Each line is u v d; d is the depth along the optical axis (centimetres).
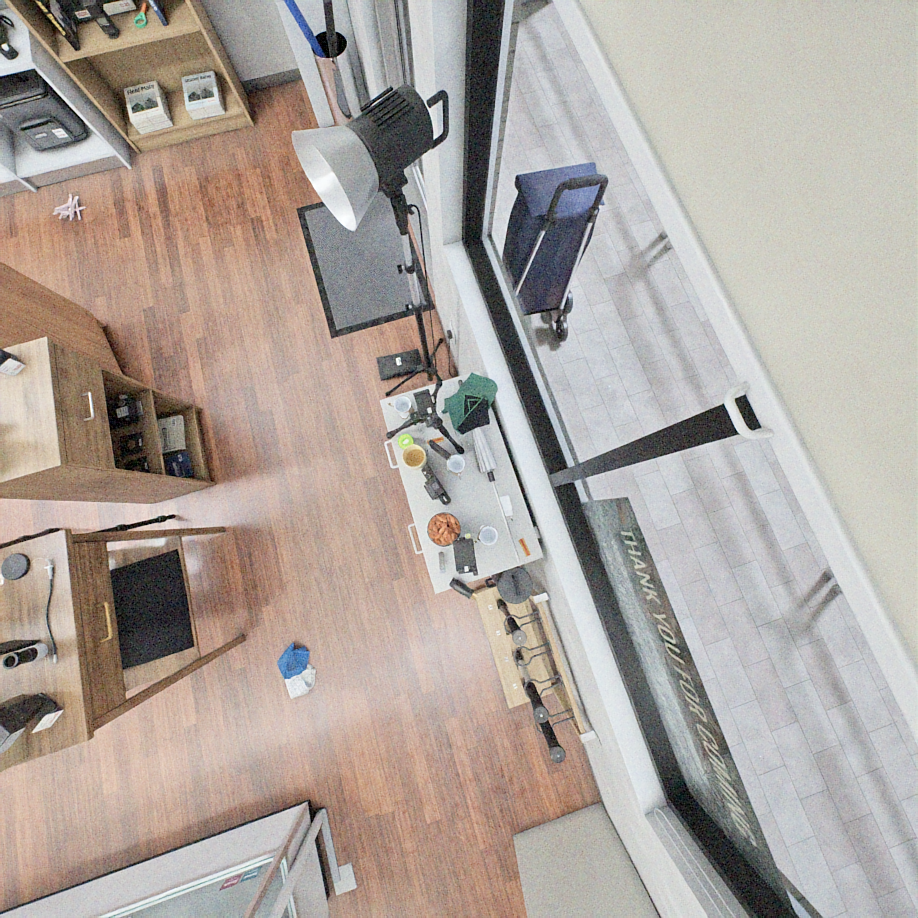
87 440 126.7
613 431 199.7
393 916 158.0
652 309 213.9
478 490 121.6
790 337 29.8
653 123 36.4
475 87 84.1
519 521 119.7
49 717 99.0
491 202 122.7
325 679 175.7
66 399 123.7
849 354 26.2
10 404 118.6
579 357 208.0
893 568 27.6
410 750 170.1
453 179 109.8
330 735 171.2
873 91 21.2
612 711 105.4
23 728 92.0
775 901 71.1
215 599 182.5
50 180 227.4
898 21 19.5
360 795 166.6
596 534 102.2
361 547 187.6
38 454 115.5
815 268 26.7
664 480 194.6
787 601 183.1
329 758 169.4
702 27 29.2
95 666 108.3
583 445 198.1
